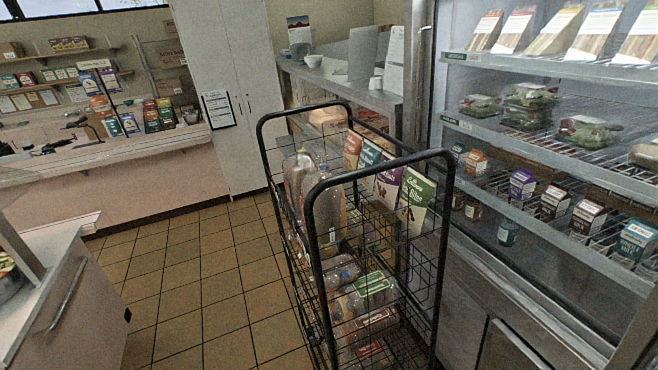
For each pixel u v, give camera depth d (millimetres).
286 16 5029
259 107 3154
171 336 2065
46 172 2601
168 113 3393
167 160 3110
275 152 3435
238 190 3467
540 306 943
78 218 1827
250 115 3155
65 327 1393
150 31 4453
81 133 4330
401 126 1341
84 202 2993
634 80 634
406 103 1229
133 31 4382
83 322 1531
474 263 1141
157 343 2029
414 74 1156
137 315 2251
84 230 1715
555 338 871
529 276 1026
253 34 2845
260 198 3553
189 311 2233
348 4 5307
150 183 3146
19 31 3953
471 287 1169
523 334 983
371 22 5590
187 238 3020
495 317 1087
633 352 695
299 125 2933
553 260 1098
